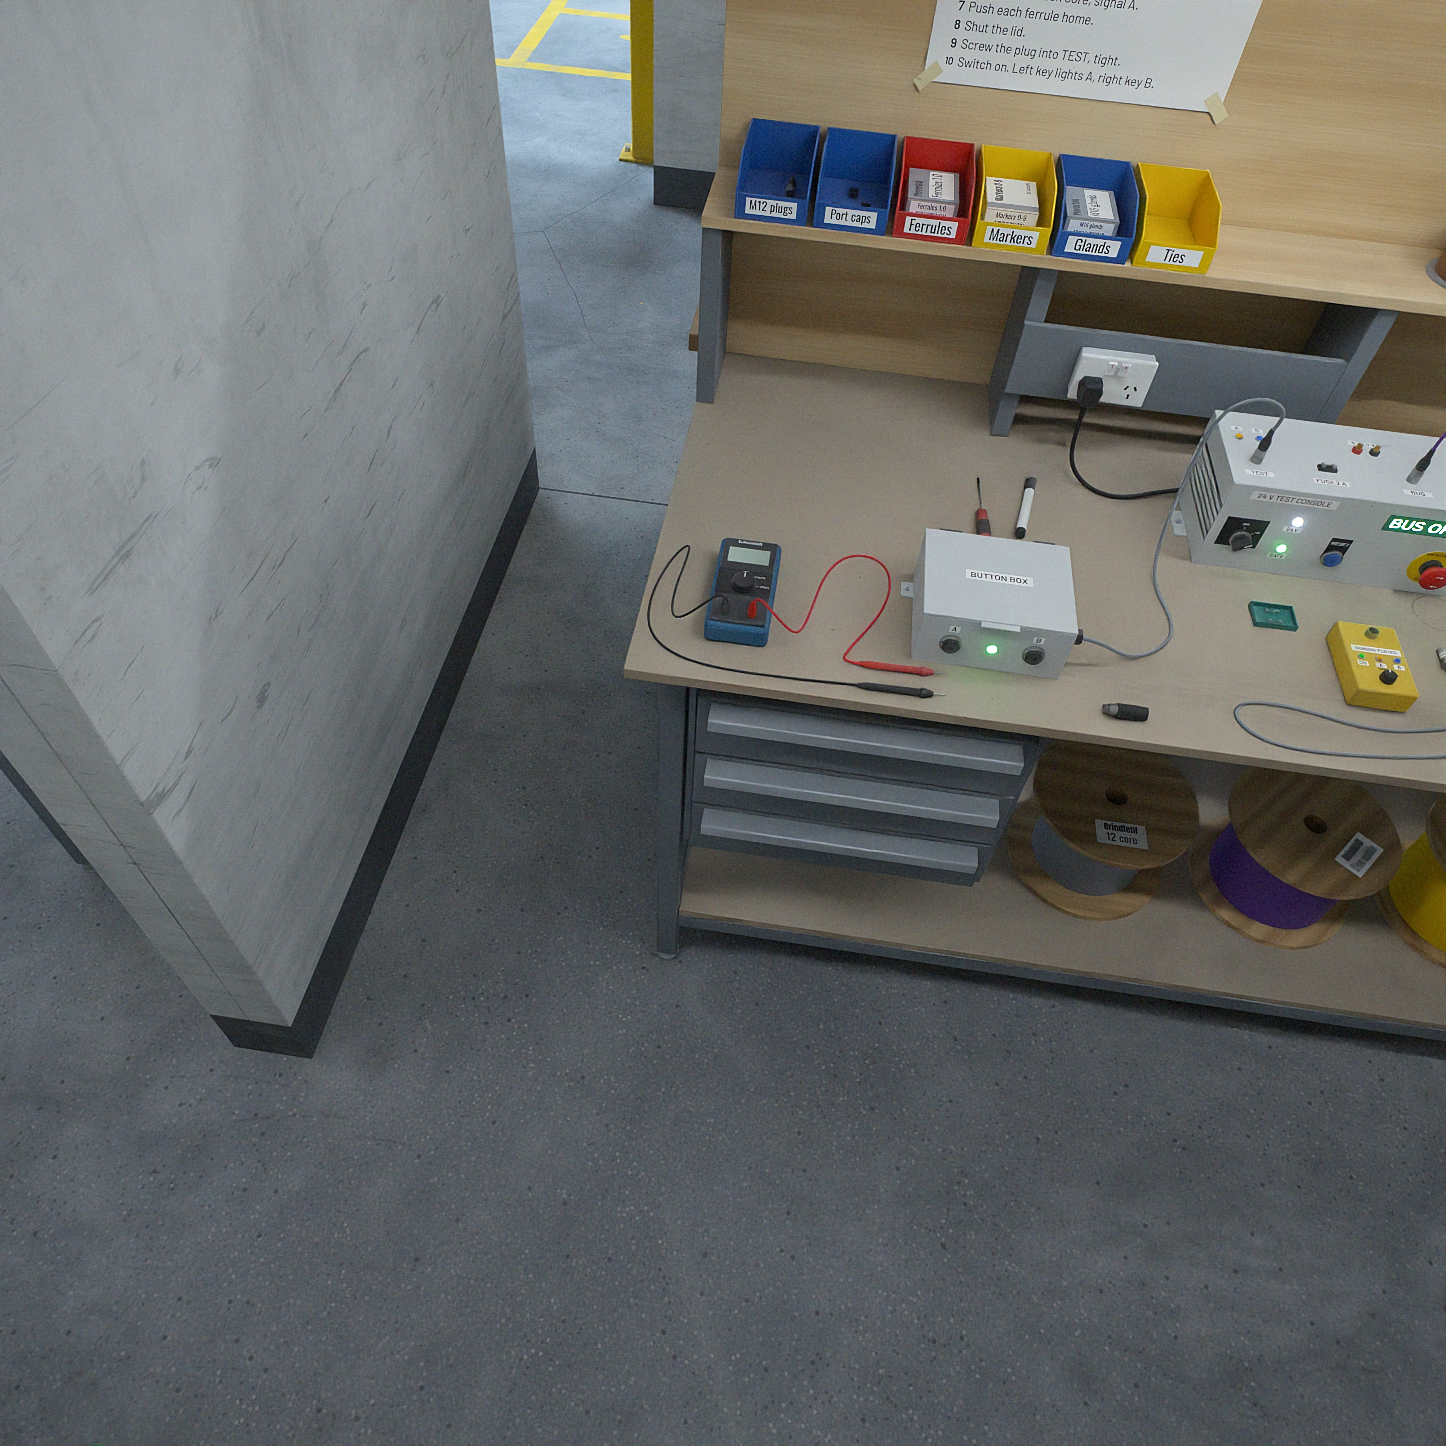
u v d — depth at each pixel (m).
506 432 2.610
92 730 1.189
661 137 3.952
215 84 1.239
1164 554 1.598
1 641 1.083
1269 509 1.497
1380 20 1.381
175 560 1.294
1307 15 1.388
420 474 2.071
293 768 1.697
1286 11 1.388
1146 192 1.484
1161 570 1.574
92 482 1.124
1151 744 1.362
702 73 3.766
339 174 1.571
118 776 1.258
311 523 1.639
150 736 1.294
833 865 1.736
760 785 1.535
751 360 1.871
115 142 1.085
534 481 2.944
